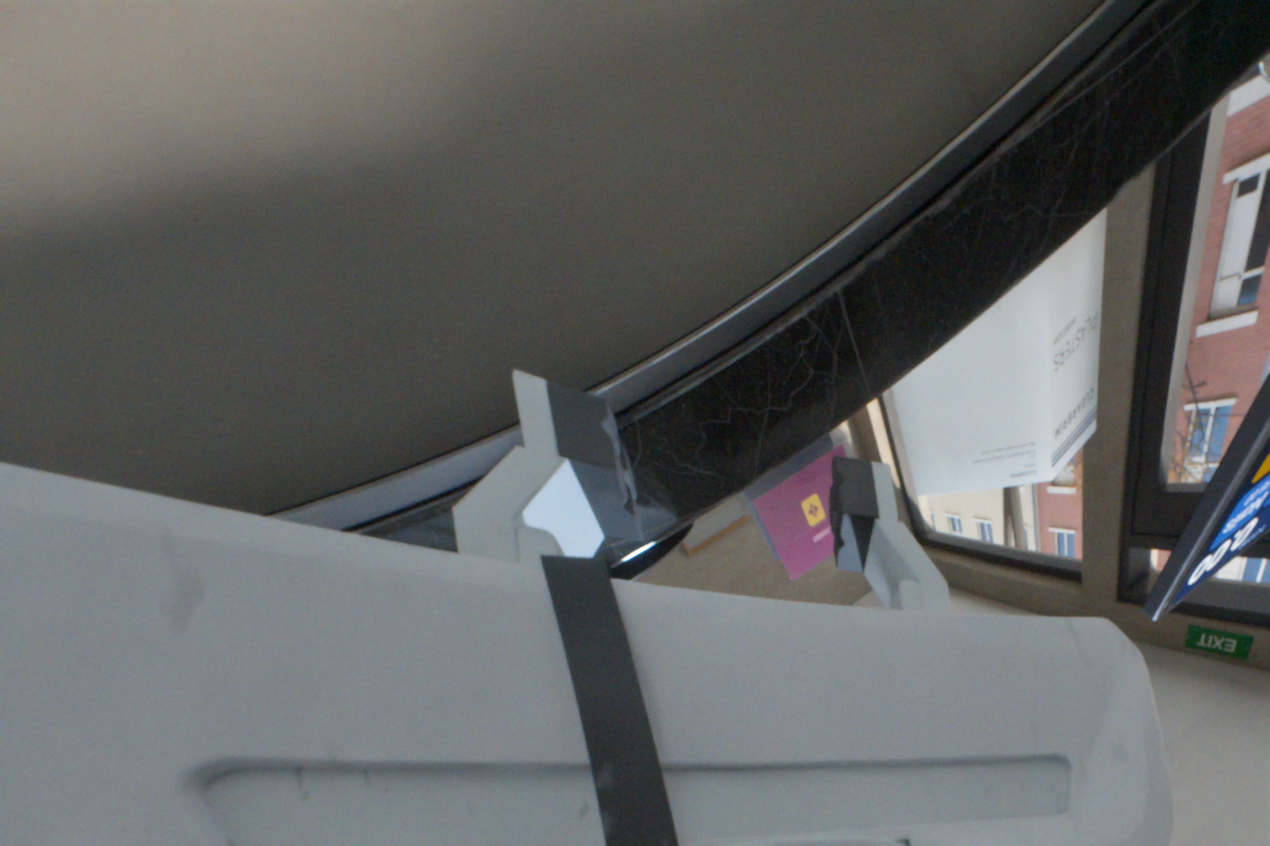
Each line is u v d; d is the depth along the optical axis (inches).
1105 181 13.02
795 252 15.07
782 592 135.40
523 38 12.14
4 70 10.57
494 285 12.89
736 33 13.39
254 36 11.11
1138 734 4.86
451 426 13.36
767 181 14.35
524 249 12.90
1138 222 65.41
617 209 13.31
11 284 11.13
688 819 3.81
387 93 11.70
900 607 5.00
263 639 3.35
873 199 15.55
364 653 3.45
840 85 14.49
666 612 3.98
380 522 9.70
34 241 11.05
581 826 3.62
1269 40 13.84
